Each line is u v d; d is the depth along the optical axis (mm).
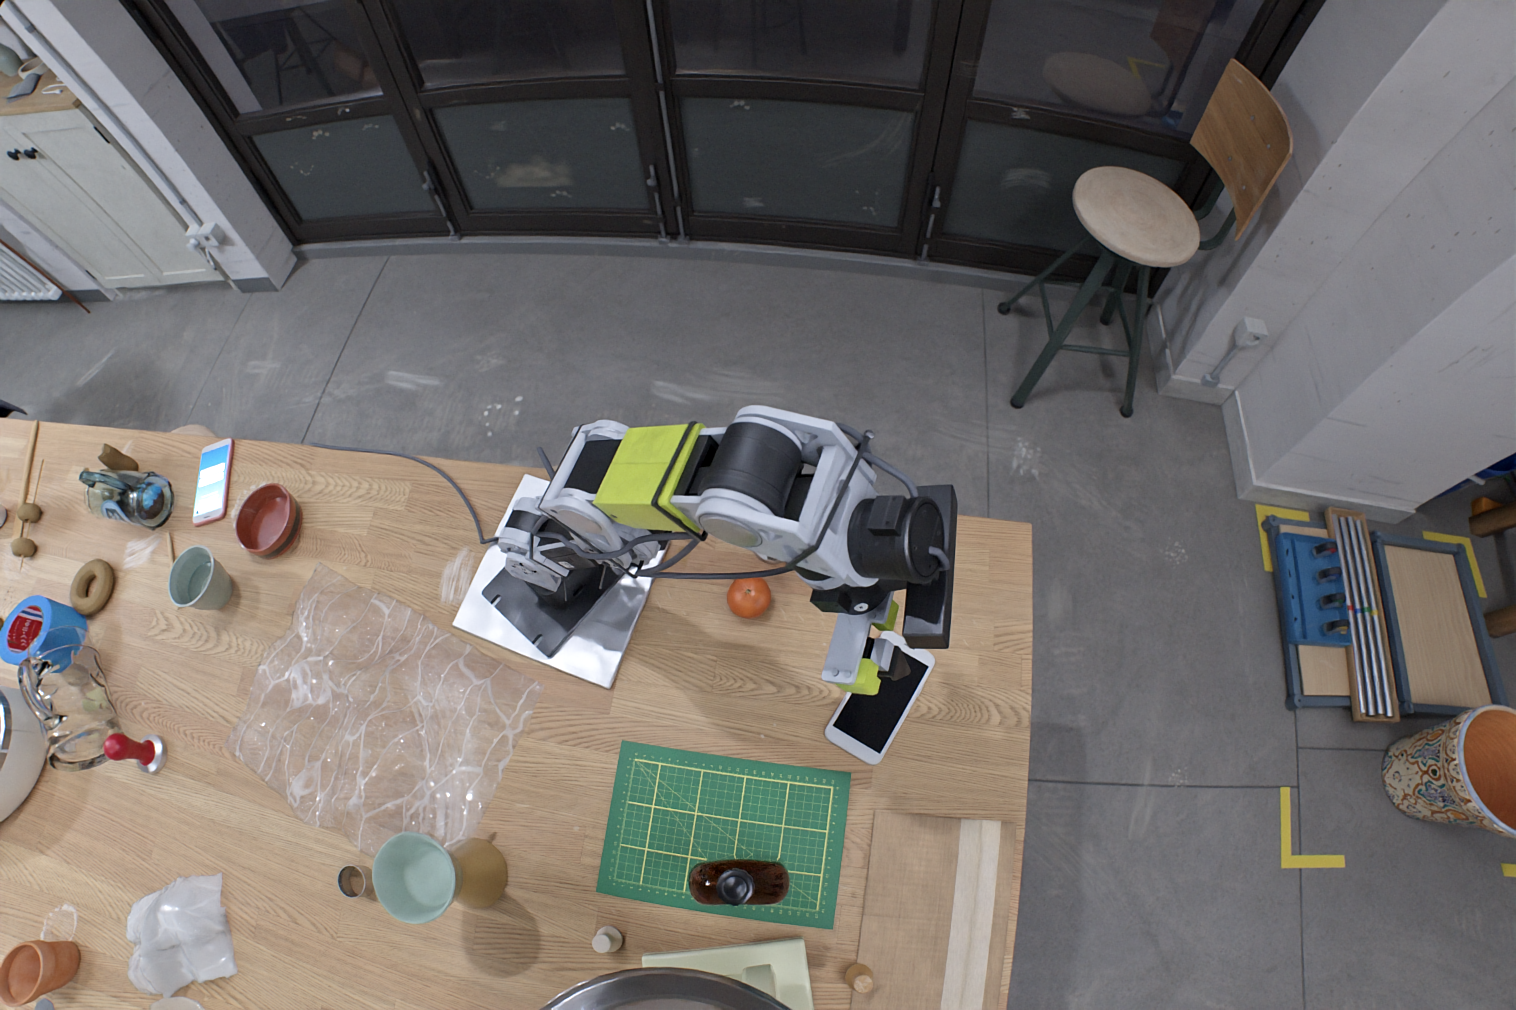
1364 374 1260
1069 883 1426
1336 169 1129
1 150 1652
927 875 752
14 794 772
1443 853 1354
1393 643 1543
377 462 1005
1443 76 920
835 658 559
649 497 492
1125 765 1525
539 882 766
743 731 834
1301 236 1305
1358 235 1251
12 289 2217
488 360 2063
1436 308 1049
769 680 857
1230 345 1690
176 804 796
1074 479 1831
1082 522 1780
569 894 760
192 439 1048
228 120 1729
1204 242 1443
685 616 894
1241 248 1469
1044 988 1332
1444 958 1261
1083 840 1463
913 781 801
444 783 805
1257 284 1473
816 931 736
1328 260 1339
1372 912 1316
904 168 1798
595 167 1932
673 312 2102
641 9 1424
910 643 505
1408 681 1488
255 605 918
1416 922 1297
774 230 2061
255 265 2135
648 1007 469
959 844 764
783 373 1996
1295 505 1756
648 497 492
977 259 2032
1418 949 1273
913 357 2005
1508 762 1276
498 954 730
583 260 2211
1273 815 1439
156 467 1030
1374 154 1075
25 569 960
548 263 2214
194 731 840
